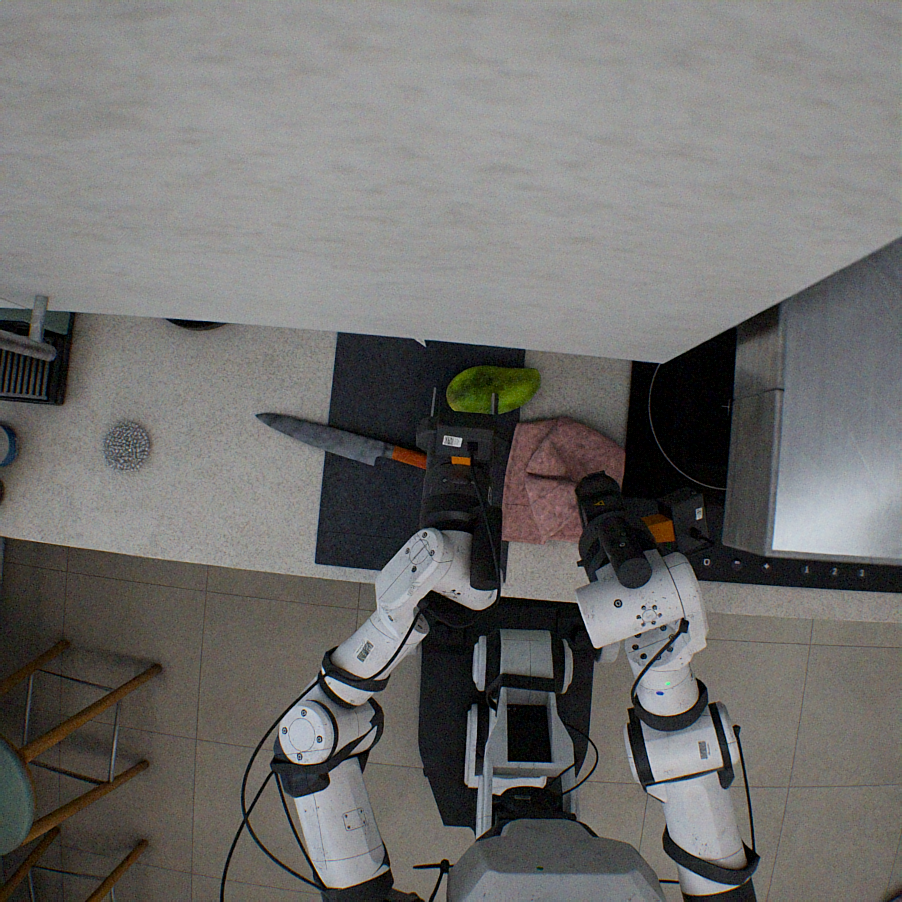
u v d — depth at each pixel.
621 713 1.918
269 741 1.916
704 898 0.734
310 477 1.051
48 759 1.913
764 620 1.928
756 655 1.923
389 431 1.051
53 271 0.377
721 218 0.222
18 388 1.013
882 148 0.159
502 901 0.729
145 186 0.239
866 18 0.112
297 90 0.167
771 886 1.890
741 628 1.927
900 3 0.105
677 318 0.364
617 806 1.905
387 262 0.316
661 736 0.784
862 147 0.160
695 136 0.170
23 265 0.366
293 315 0.457
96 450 1.053
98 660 1.927
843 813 1.899
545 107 0.165
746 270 0.271
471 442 0.796
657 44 0.133
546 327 0.422
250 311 0.455
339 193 0.236
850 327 0.318
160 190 0.242
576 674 1.756
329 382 1.057
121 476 1.051
